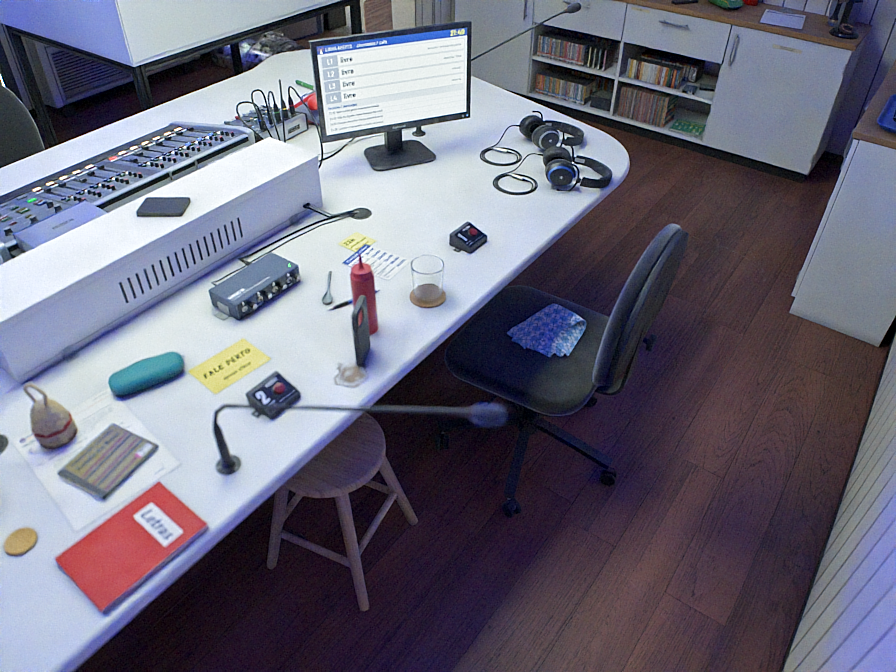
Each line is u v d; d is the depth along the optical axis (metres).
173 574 1.114
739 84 3.612
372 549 1.995
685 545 2.011
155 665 1.721
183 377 1.452
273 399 1.374
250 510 1.225
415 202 2.026
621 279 3.036
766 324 2.806
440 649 1.769
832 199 2.516
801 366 2.612
